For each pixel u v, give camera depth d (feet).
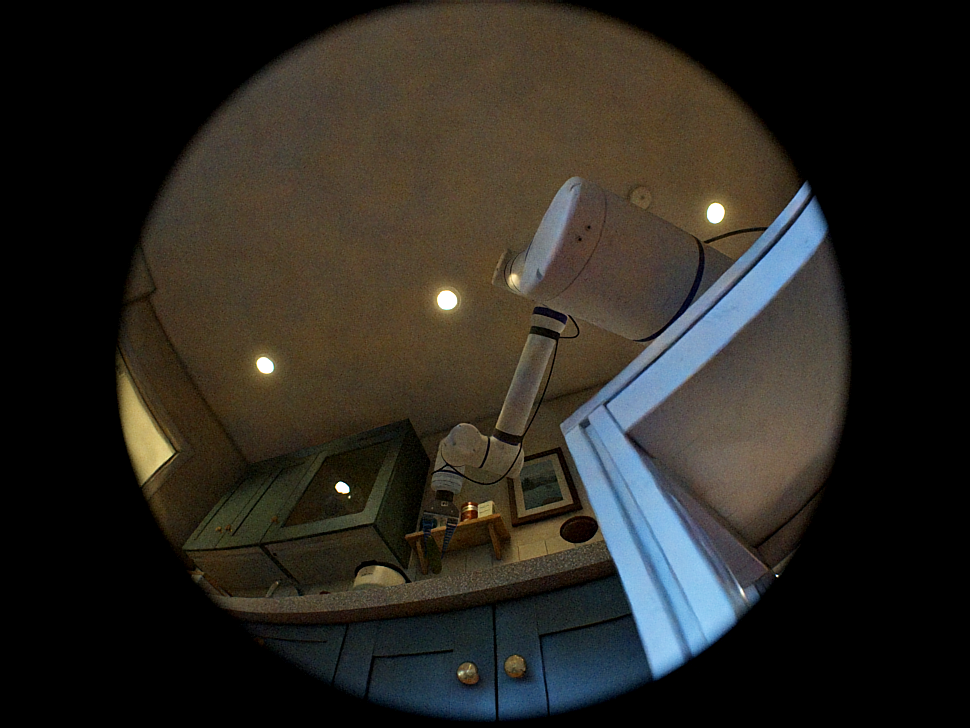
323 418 7.085
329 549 3.993
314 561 4.100
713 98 4.764
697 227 5.648
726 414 0.801
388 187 5.390
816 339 0.724
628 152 5.193
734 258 5.850
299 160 5.170
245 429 7.204
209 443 6.678
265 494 5.197
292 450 7.419
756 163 5.164
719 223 5.594
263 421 7.117
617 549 0.492
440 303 6.147
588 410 0.803
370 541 3.918
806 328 0.713
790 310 0.569
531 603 1.638
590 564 1.613
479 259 5.863
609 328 1.346
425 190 5.421
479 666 1.402
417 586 1.811
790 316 0.573
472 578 1.760
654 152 5.182
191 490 5.833
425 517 3.081
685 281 1.119
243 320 6.222
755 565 0.883
